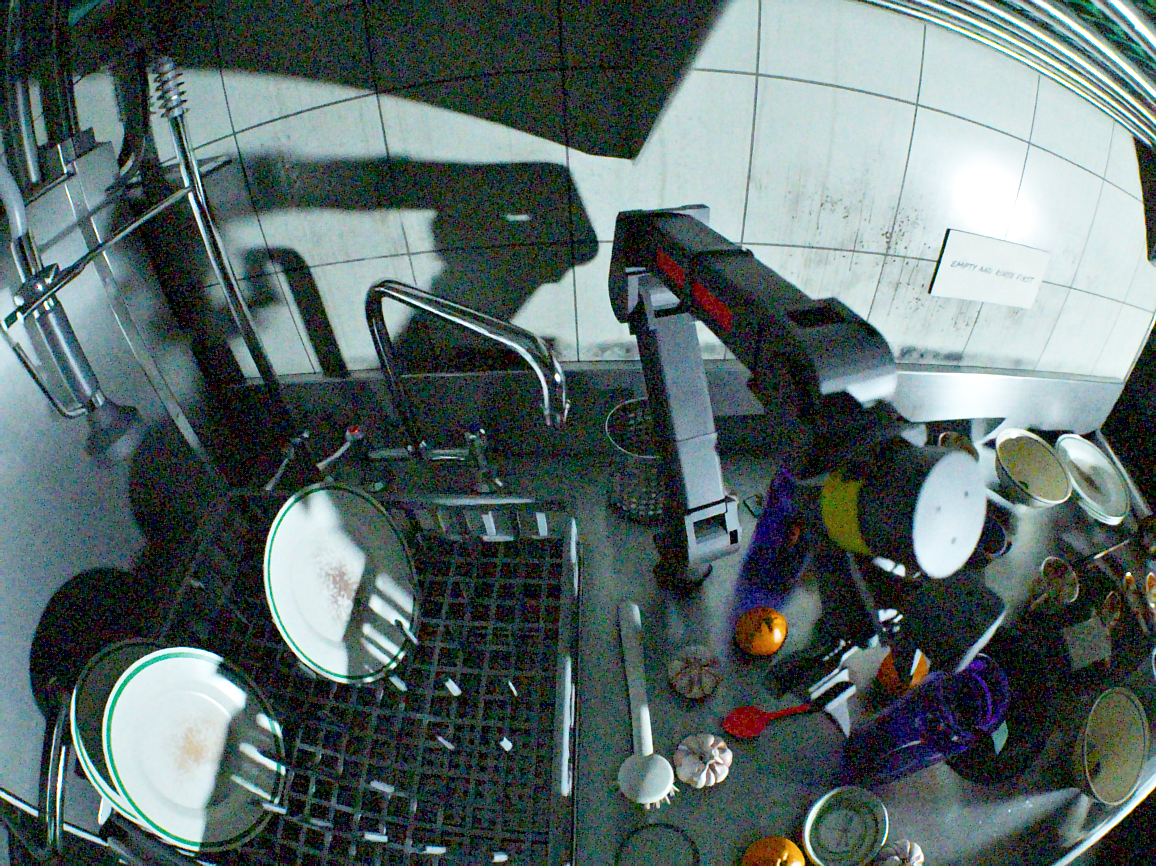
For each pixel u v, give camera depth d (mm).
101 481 436
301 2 342
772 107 436
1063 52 172
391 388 602
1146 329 539
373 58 401
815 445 251
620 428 680
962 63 354
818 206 509
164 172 453
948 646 192
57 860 139
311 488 476
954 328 605
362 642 481
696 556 495
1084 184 406
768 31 378
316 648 415
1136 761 230
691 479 490
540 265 579
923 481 190
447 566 692
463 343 657
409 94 434
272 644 521
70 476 383
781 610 558
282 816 365
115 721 260
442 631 545
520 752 442
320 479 723
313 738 628
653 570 613
